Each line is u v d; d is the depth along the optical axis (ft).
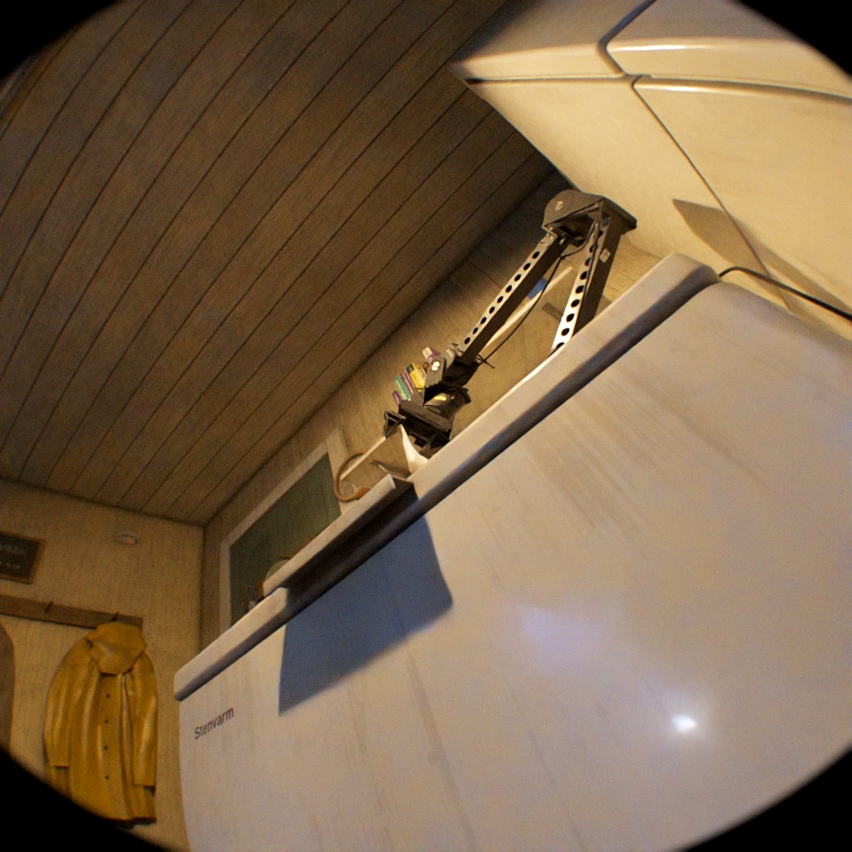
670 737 0.824
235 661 2.084
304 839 1.282
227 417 7.385
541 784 0.938
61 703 4.856
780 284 1.280
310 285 6.291
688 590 0.940
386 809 1.158
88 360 6.173
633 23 1.464
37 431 6.667
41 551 6.522
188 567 8.019
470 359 3.165
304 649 1.726
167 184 5.035
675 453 1.096
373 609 1.569
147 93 4.372
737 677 0.801
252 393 7.204
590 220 2.640
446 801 1.060
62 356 6.032
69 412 6.609
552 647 1.086
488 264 6.097
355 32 4.466
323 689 1.555
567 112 2.362
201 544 8.590
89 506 7.714
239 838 1.473
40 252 5.117
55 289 5.446
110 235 5.226
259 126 4.884
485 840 0.942
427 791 1.109
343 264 6.209
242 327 6.448
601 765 0.880
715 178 1.927
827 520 0.819
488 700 1.129
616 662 0.969
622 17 1.541
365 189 5.636
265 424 7.661
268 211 5.564
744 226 2.165
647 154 2.191
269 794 1.487
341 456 6.309
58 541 6.865
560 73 1.973
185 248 5.565
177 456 7.651
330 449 6.610
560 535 1.212
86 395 6.506
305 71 4.621
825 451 0.872
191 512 8.592
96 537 7.349
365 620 1.571
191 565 8.091
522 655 1.128
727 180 1.866
